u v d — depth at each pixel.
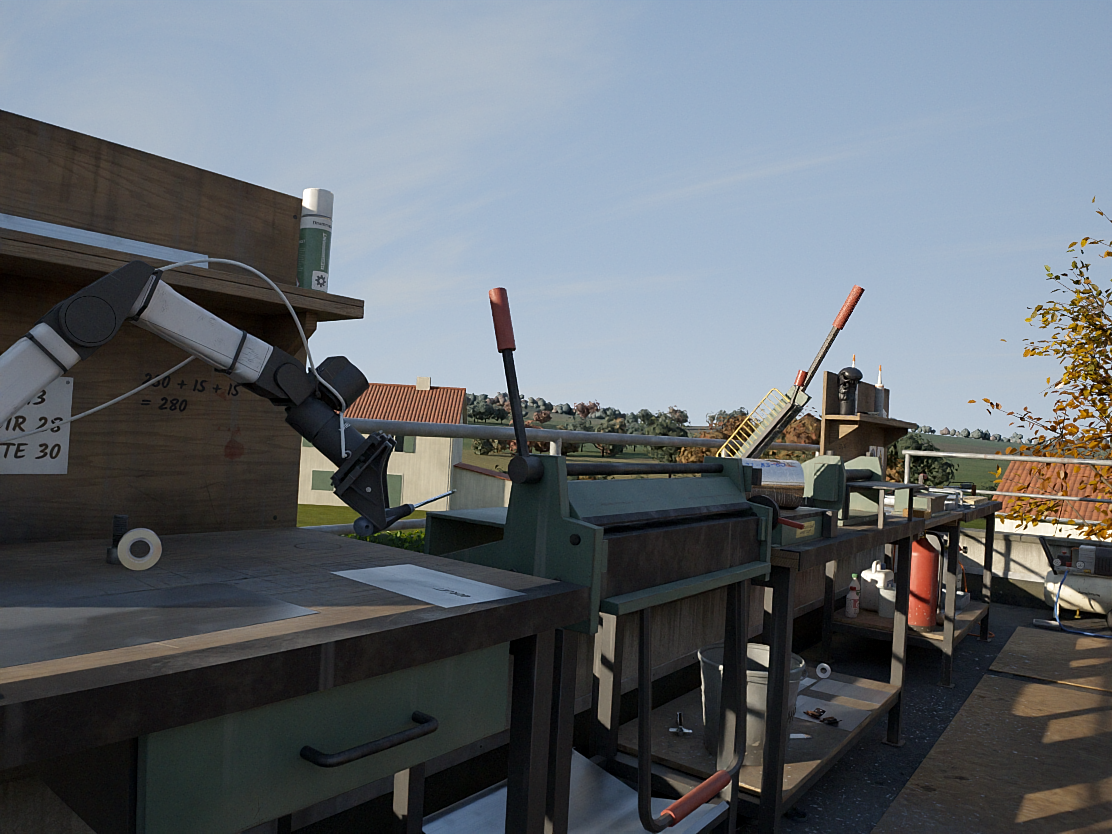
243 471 1.403
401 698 0.811
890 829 2.062
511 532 1.258
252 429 1.416
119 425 1.225
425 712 0.839
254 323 1.413
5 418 0.819
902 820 2.116
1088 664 3.803
